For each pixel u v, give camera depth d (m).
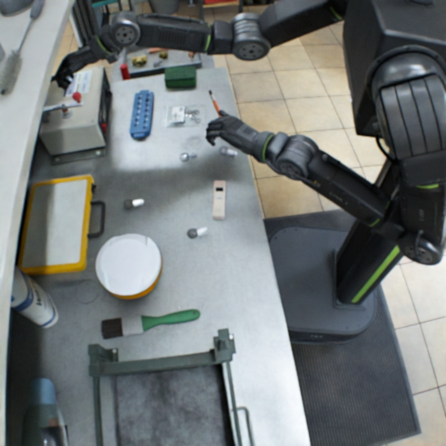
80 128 0.885
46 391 0.608
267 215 1.845
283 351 0.696
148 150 0.954
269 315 0.732
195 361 0.603
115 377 0.675
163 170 0.919
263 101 2.259
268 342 0.705
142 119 0.991
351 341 1.420
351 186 0.666
